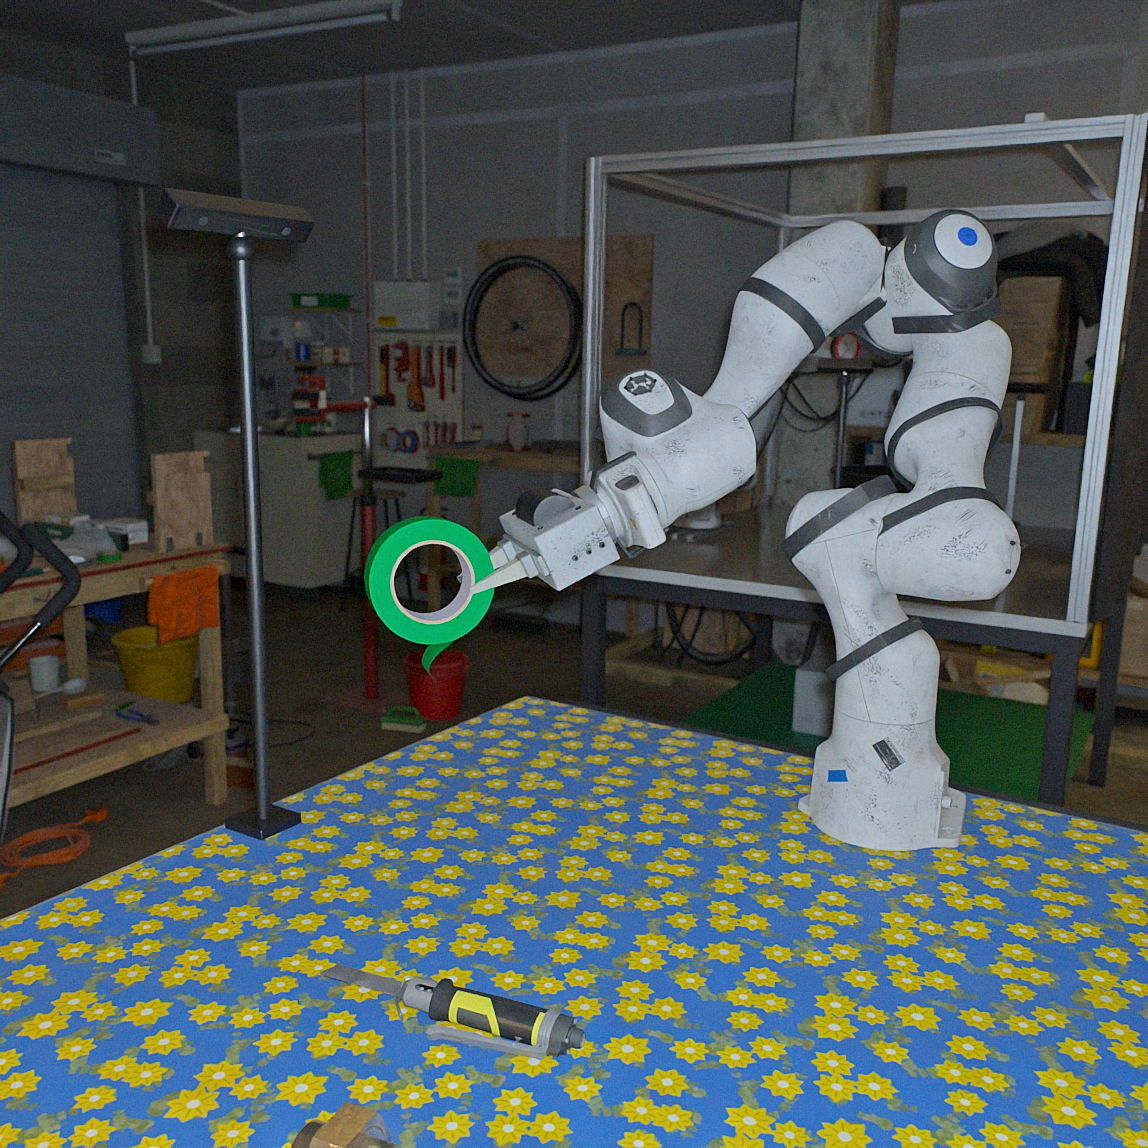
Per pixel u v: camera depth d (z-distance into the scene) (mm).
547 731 1627
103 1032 913
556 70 5361
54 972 997
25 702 3362
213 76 6016
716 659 4979
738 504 5158
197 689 4623
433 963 1017
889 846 1262
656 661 5066
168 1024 924
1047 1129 823
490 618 5582
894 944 1067
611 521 1150
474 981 990
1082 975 1024
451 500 6080
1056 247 4171
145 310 5994
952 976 1016
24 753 3008
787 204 4587
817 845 1273
